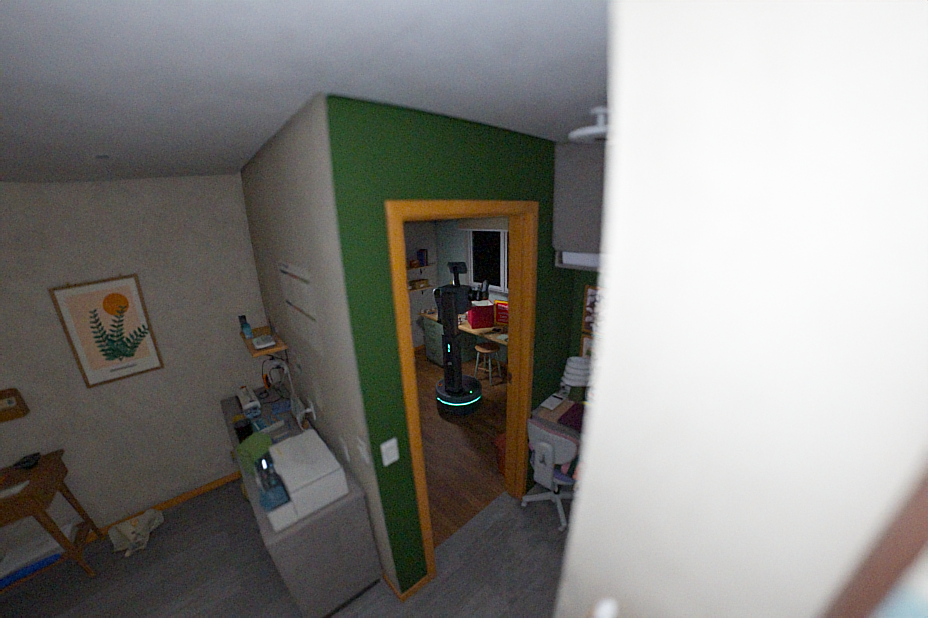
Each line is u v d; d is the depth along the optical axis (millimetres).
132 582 1621
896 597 247
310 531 1373
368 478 1454
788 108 247
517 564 1877
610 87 911
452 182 1334
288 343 2058
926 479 221
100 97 660
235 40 544
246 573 1770
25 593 1567
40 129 794
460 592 1721
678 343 378
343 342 1244
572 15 544
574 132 1148
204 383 2284
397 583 1627
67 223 1552
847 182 230
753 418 329
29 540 1651
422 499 1585
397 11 525
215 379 2336
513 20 569
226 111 924
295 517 1359
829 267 254
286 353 2182
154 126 928
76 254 1610
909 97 197
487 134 1410
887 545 243
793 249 273
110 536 1794
